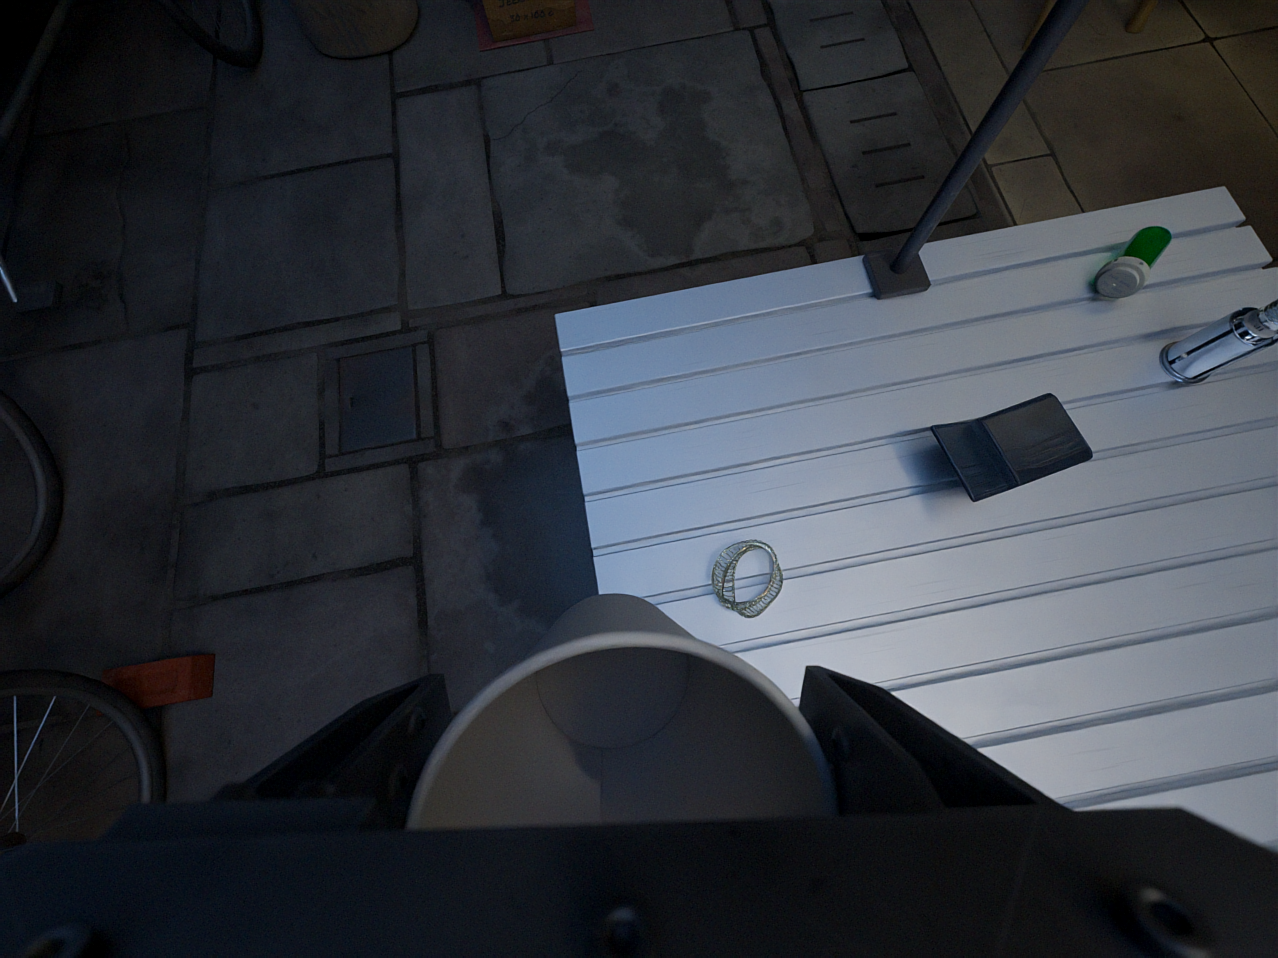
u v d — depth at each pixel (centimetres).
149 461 135.9
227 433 137.1
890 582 48.8
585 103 163.1
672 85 163.4
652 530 51.4
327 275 149.8
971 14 165.2
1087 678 45.6
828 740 9.8
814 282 58.4
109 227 159.1
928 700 45.8
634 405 55.3
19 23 189.5
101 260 155.6
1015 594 49.0
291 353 143.4
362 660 118.5
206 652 120.9
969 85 156.9
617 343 58.4
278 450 134.8
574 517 125.5
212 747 114.9
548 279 145.1
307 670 118.5
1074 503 49.9
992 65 158.7
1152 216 58.5
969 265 58.0
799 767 10.0
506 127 162.0
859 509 50.9
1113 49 158.0
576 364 57.1
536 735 15.7
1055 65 157.6
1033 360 55.6
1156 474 50.3
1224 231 57.5
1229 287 55.5
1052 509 49.9
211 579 125.8
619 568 50.5
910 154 150.8
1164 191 142.7
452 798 10.1
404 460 132.5
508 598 120.8
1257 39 156.0
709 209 149.1
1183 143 146.8
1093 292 56.2
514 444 132.0
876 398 54.1
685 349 56.9
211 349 144.7
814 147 154.1
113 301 151.0
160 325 148.1
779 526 50.8
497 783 12.5
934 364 54.8
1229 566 47.6
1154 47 157.5
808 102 158.6
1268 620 46.1
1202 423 51.5
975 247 58.6
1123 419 52.0
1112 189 143.7
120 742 116.2
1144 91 152.9
